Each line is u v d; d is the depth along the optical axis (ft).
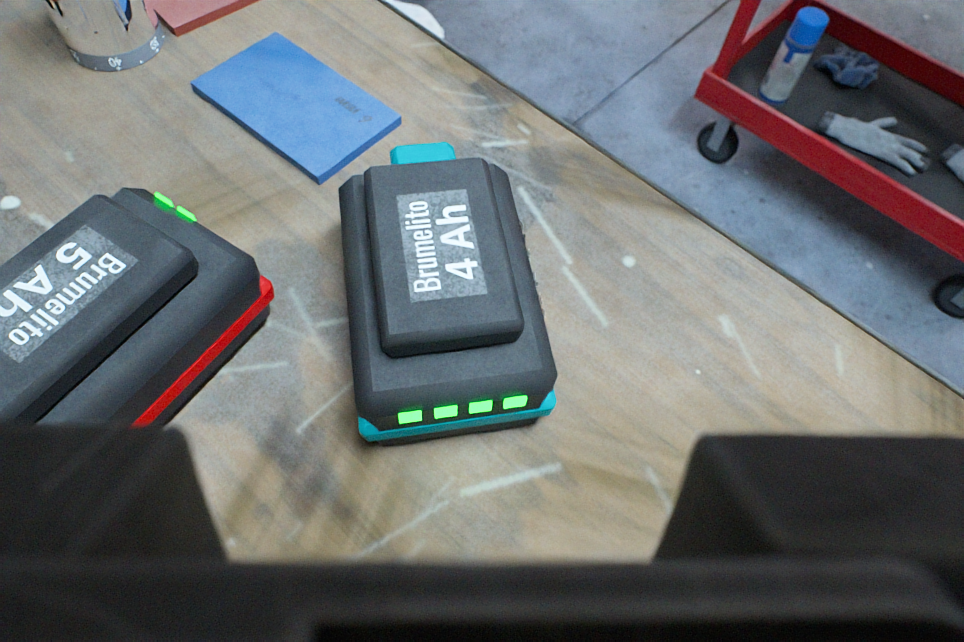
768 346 0.997
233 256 0.851
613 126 5.473
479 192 0.873
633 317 1.007
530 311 0.840
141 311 0.771
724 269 1.066
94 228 0.803
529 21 6.113
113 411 0.757
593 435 0.905
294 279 1.002
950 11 6.642
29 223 1.022
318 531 0.816
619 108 5.589
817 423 0.936
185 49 1.249
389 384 0.773
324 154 1.110
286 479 0.846
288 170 1.113
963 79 4.858
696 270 1.061
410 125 1.186
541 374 0.798
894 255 4.958
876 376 0.982
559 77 5.741
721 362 0.977
